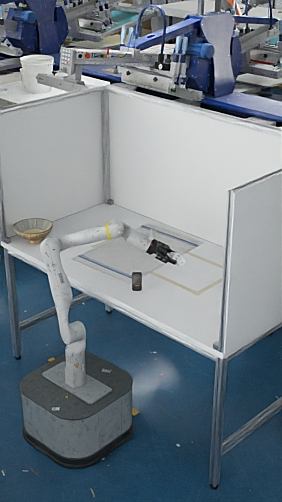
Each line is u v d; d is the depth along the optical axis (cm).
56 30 780.7
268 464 355.2
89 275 364.2
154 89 580.5
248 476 347.9
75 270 368.8
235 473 349.6
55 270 339.1
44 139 398.2
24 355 435.7
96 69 716.9
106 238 338.3
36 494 336.7
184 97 582.1
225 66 625.4
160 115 394.6
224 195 381.3
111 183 441.2
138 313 334.5
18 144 386.6
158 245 345.7
